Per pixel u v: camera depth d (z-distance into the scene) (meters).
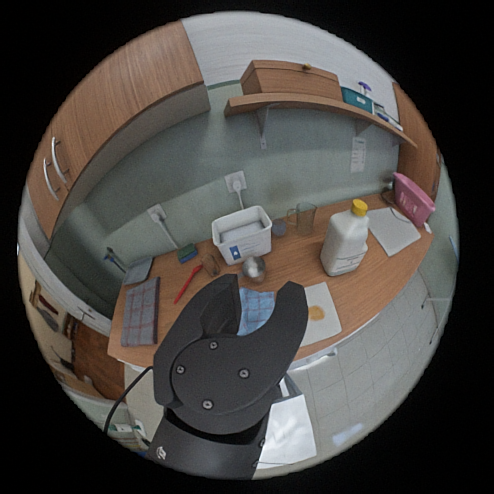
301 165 0.518
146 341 0.359
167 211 0.578
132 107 0.102
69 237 0.470
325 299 0.351
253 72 0.152
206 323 0.089
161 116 0.192
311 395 0.576
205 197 0.570
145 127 0.203
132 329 0.407
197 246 0.674
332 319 0.305
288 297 0.094
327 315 0.319
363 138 0.383
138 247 0.682
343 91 0.158
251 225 0.564
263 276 0.453
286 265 0.480
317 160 0.501
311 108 0.305
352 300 0.318
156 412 0.552
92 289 0.919
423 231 0.269
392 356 0.385
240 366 0.050
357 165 0.503
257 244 0.487
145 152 0.382
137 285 0.596
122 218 0.539
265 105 0.253
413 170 0.272
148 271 0.619
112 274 0.801
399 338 0.445
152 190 0.495
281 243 0.554
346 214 0.294
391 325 0.602
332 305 0.331
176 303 0.481
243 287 0.460
